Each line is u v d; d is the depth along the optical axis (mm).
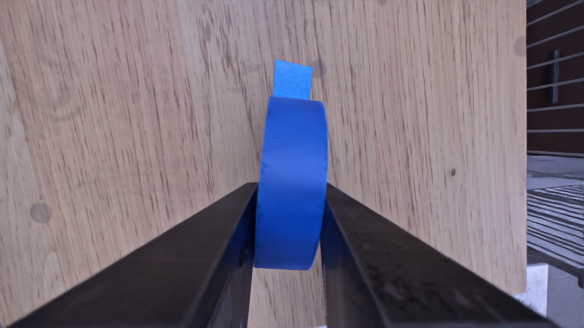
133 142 177
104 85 172
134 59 171
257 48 176
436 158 194
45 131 173
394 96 186
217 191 186
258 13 173
